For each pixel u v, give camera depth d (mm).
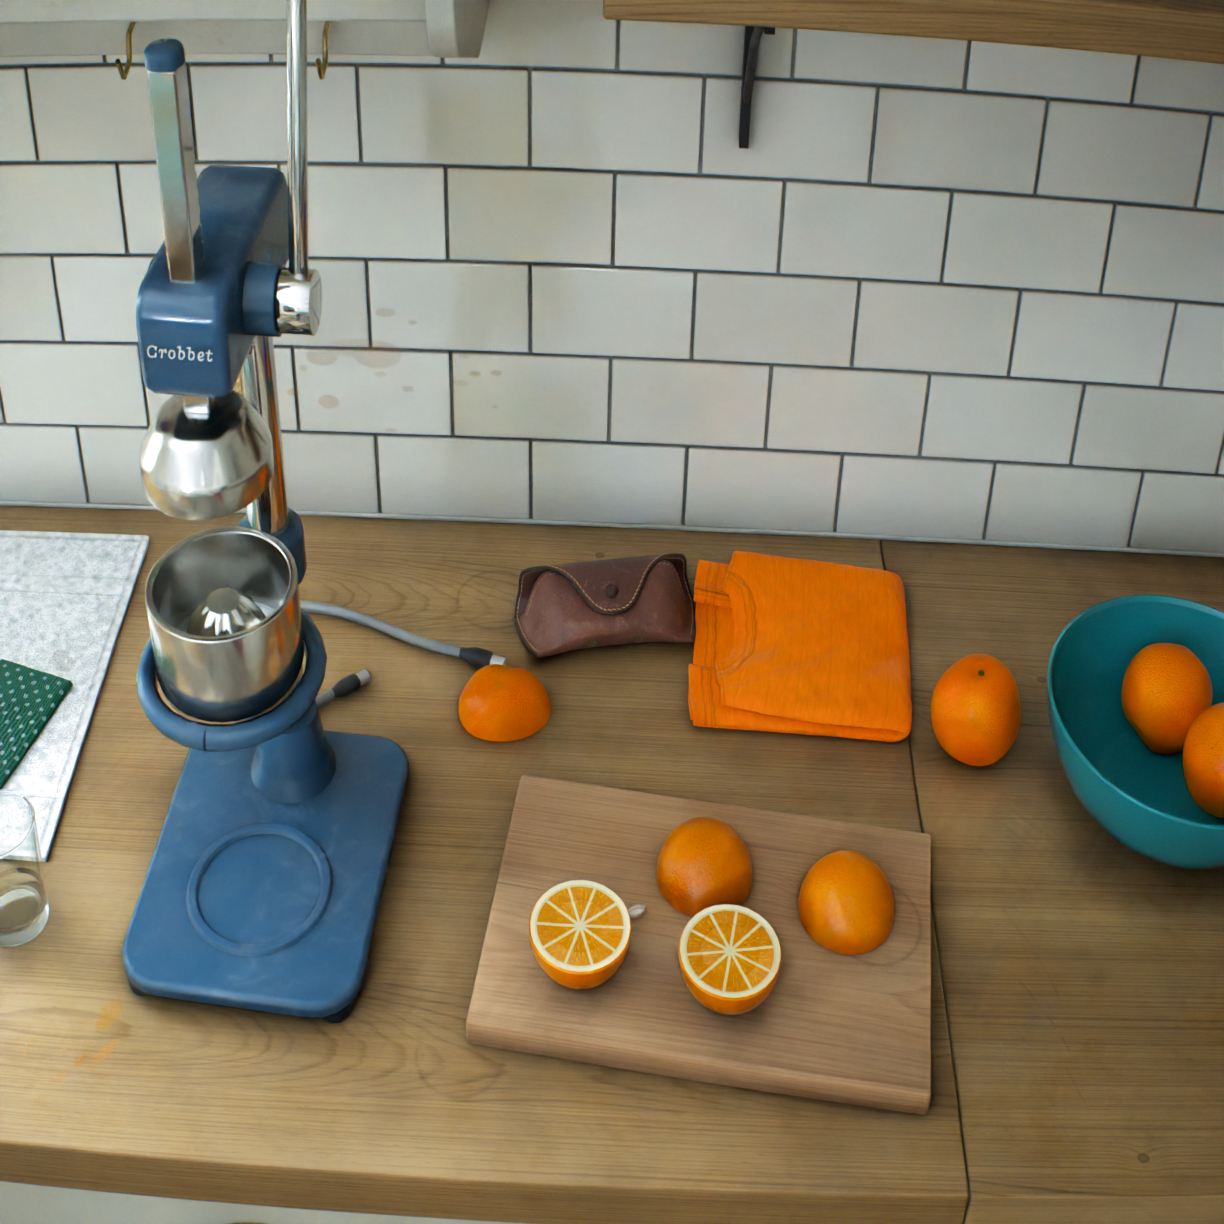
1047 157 1385
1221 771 1280
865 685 1419
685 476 1570
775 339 1487
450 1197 1119
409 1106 1146
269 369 1140
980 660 1363
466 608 1510
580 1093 1158
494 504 1588
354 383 1524
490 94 1376
